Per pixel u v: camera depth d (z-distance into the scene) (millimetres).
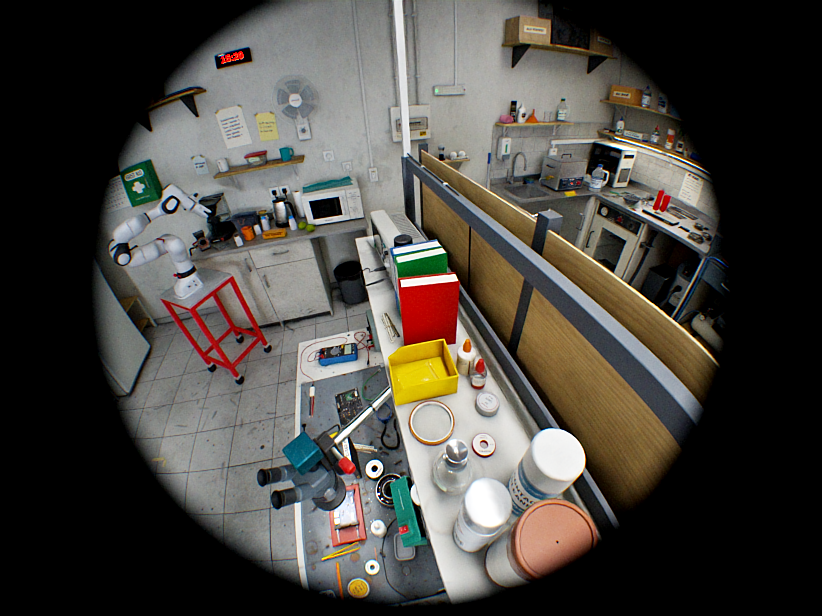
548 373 514
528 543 213
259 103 1966
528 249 439
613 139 2840
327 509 686
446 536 373
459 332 706
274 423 1855
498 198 567
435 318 618
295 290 2421
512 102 2375
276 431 1806
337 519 770
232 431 1802
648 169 2531
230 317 2397
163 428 1791
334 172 2423
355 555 707
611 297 343
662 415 233
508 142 2569
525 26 1880
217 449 1693
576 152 2898
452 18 1943
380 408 1098
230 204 2327
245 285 2265
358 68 2012
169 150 1942
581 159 2541
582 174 2589
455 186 767
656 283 2433
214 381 2147
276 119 2065
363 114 2217
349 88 2079
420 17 1895
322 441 623
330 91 2056
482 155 2679
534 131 2650
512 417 520
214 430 1804
